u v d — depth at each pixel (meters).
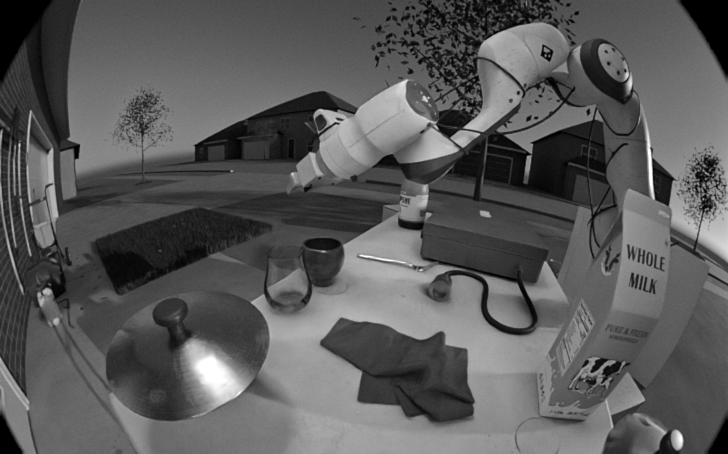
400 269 0.558
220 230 2.557
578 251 1.347
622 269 0.137
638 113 0.194
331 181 0.448
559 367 0.204
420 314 0.402
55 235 1.109
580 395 0.169
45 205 2.188
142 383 0.111
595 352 0.154
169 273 1.707
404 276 0.527
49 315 0.640
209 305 0.209
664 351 0.575
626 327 0.133
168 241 2.121
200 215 3.030
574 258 1.382
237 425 0.187
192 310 0.195
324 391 0.249
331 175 0.399
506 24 1.477
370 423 0.213
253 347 0.178
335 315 0.387
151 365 0.125
